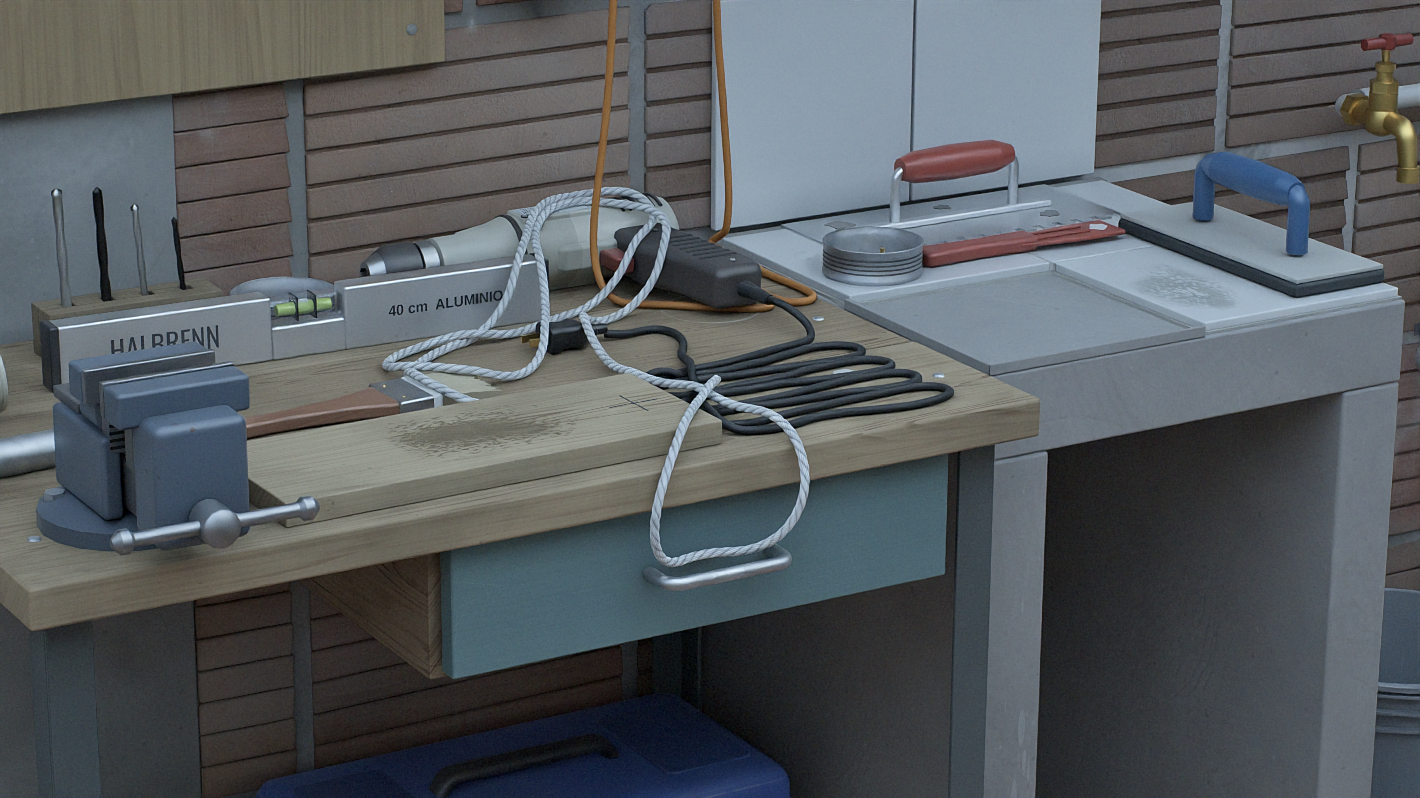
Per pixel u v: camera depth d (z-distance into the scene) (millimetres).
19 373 2673
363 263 2811
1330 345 2886
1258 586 3046
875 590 2906
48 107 2707
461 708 3067
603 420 2518
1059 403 2756
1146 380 2795
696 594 2538
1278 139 3368
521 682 3092
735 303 2818
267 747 2979
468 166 2927
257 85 2809
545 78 2941
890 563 2621
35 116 2722
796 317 2771
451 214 2930
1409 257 3495
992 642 2787
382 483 2388
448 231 2934
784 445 2524
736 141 3042
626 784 2891
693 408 2522
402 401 2571
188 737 2939
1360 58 3392
